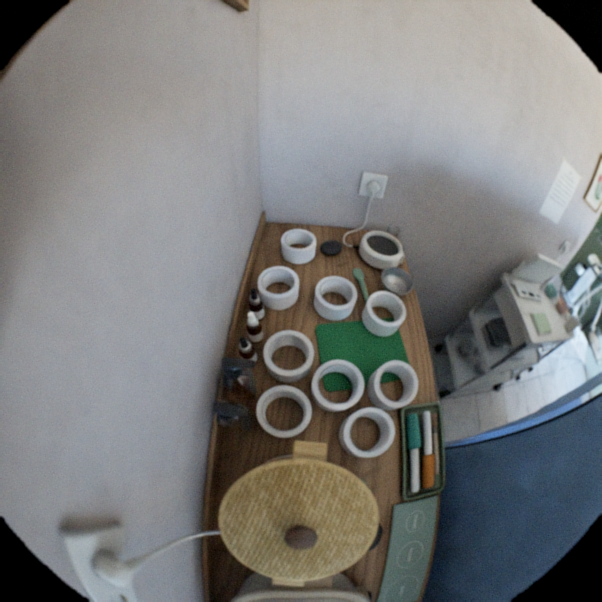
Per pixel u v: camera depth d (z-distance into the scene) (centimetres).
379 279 66.0
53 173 6.4
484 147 46.4
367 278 65.9
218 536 25.0
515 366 86.2
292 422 42.3
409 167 59.1
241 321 55.9
